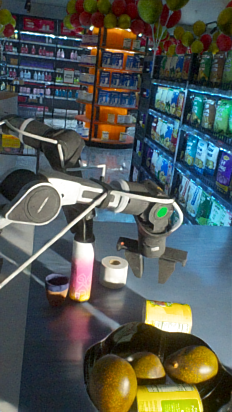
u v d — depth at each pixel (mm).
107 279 1017
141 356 652
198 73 2557
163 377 638
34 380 697
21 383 688
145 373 628
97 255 1196
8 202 510
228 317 957
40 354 762
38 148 806
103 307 937
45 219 533
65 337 818
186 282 1099
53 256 1157
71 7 6156
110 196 608
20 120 831
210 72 2471
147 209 680
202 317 944
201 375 629
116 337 720
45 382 696
